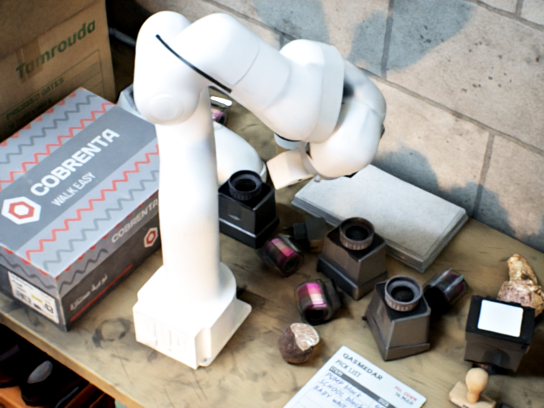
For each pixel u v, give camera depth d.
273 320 1.592
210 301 1.509
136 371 1.513
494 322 1.481
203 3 1.867
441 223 1.728
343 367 1.529
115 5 2.019
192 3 1.884
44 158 1.628
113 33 2.074
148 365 1.521
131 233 1.582
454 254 1.709
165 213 1.389
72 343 1.542
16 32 1.603
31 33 1.638
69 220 1.536
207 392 1.493
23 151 1.636
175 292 1.492
